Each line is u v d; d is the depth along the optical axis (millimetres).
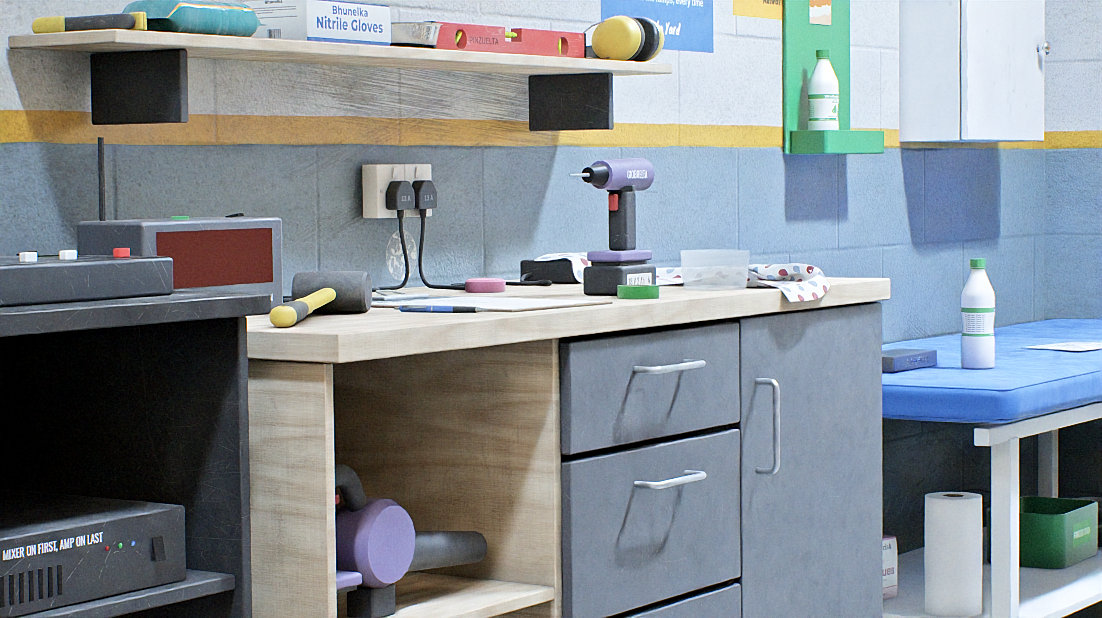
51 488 2930
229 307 2700
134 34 3058
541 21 4214
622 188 3585
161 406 2819
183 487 2806
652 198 4545
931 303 5618
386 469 3396
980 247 5850
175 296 2701
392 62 3646
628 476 3355
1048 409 4433
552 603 3246
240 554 2762
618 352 3325
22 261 2575
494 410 3283
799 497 3791
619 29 4092
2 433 2974
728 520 3599
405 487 3378
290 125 3645
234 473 2760
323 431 2821
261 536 2885
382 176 3772
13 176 3171
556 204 4268
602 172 3532
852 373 3939
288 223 3647
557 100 4130
